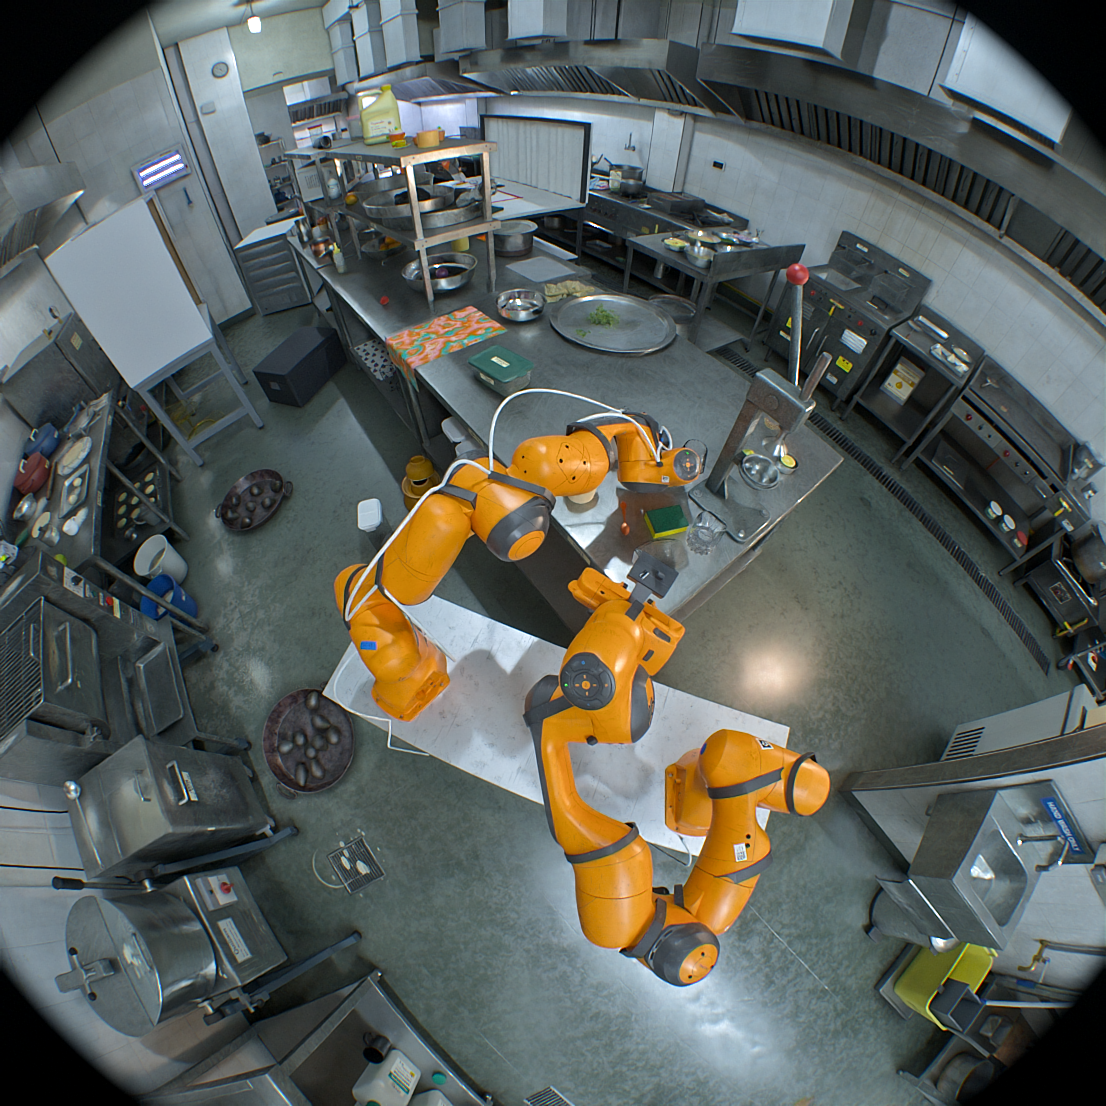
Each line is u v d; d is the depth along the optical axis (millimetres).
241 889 984
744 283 3373
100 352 1687
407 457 2401
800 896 1282
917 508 2367
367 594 659
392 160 1106
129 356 1541
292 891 1253
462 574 2027
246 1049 701
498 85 3257
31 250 1192
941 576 2077
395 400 2344
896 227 1947
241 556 2042
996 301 1651
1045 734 918
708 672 1806
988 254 1510
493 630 1101
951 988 706
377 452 2422
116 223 1022
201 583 1948
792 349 767
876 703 1704
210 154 2869
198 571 1984
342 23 2194
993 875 685
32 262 1377
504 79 3172
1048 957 475
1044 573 1770
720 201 2962
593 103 3045
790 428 810
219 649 1769
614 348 1484
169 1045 473
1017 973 652
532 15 1565
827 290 2222
